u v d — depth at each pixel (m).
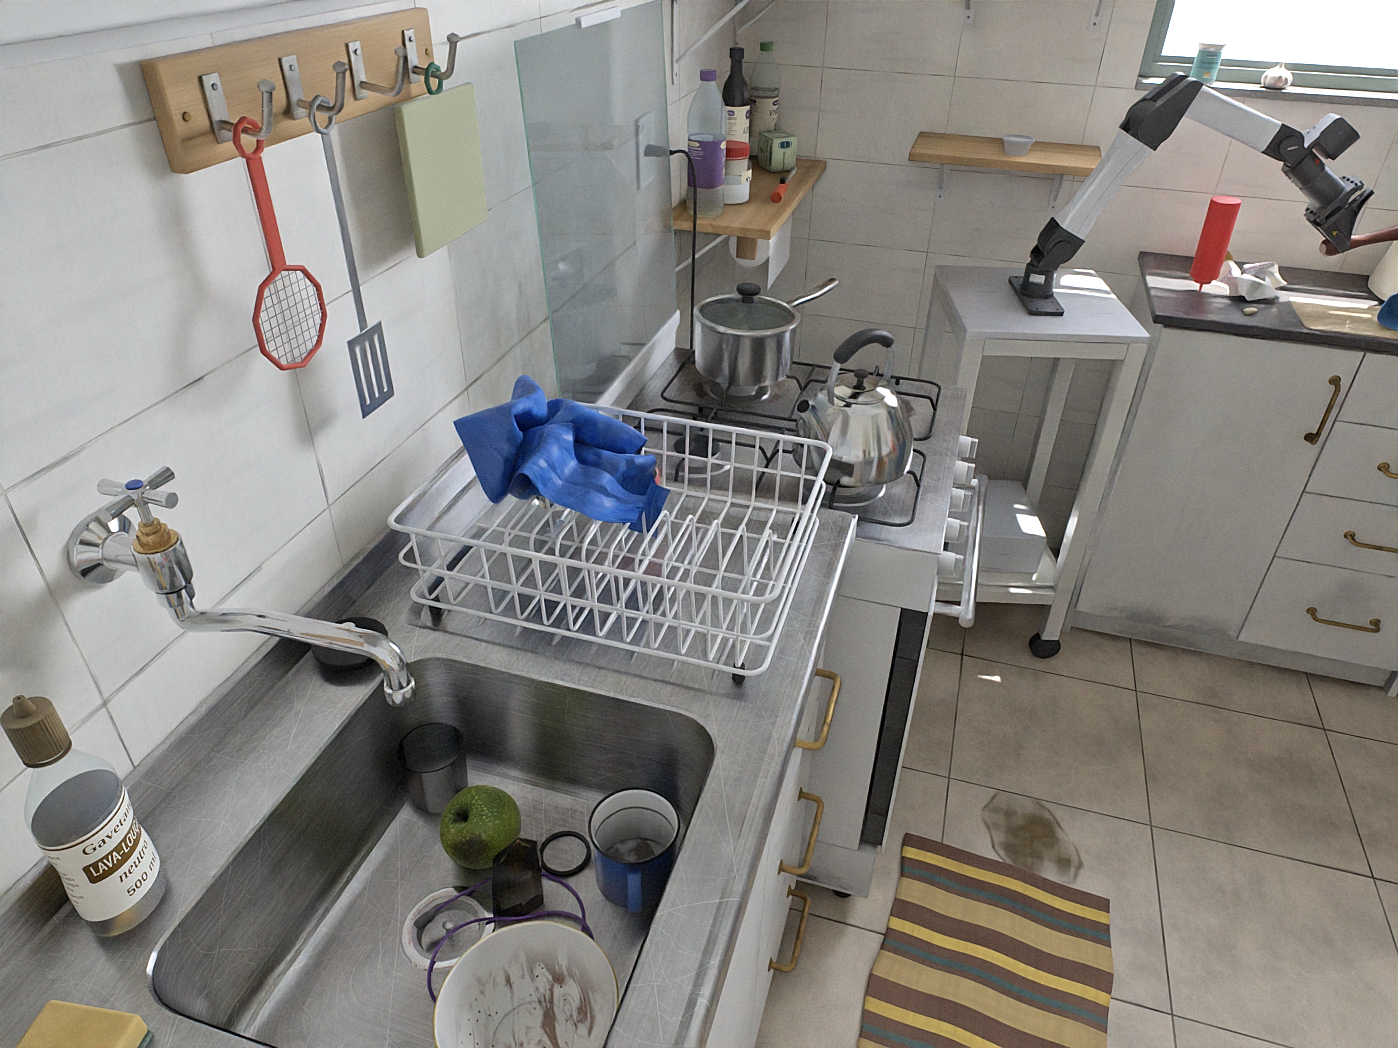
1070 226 1.851
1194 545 2.126
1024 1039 1.531
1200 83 1.685
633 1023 0.673
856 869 1.657
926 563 1.269
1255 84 1.993
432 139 0.980
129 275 0.710
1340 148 1.749
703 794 0.842
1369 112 1.927
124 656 0.770
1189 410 1.966
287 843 0.845
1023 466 2.571
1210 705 2.175
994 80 2.092
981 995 1.591
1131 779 1.990
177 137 0.710
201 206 0.763
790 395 1.629
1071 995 1.590
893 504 1.350
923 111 2.167
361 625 0.995
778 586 0.898
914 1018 1.554
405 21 0.948
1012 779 1.984
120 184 0.688
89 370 0.691
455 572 1.075
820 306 2.493
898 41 2.105
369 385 0.958
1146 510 2.114
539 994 0.831
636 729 0.956
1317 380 1.862
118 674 0.767
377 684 0.952
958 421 1.562
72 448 0.689
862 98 2.190
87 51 0.338
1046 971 1.627
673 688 0.952
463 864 0.920
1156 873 1.801
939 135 2.156
